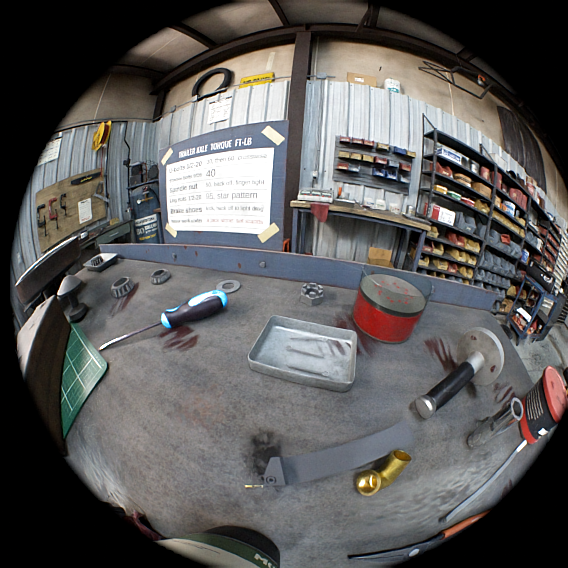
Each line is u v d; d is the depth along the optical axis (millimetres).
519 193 852
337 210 1379
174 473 79
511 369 161
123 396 128
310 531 51
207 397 167
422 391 179
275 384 195
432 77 741
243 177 308
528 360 853
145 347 204
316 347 247
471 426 113
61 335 115
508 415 58
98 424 74
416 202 1700
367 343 254
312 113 1420
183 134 1635
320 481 101
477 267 1503
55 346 85
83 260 1158
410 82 942
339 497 84
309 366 219
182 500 56
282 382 198
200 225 372
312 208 1402
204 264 417
